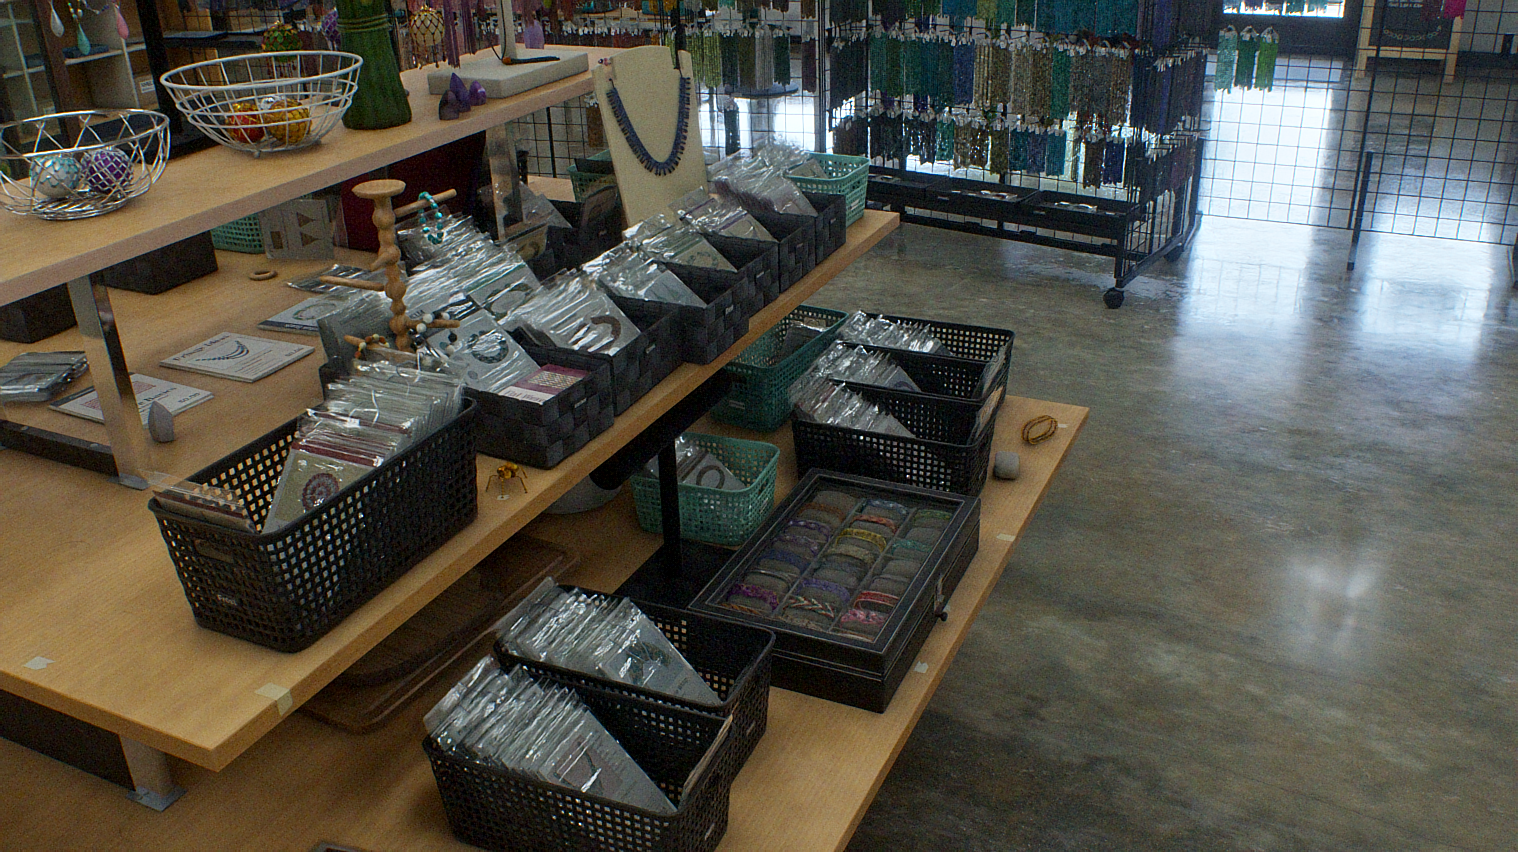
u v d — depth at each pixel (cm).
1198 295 463.1
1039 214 463.0
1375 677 260.5
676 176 235.7
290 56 214.9
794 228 232.7
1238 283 473.3
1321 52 877.5
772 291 218.1
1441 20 782.0
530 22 236.8
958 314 453.1
